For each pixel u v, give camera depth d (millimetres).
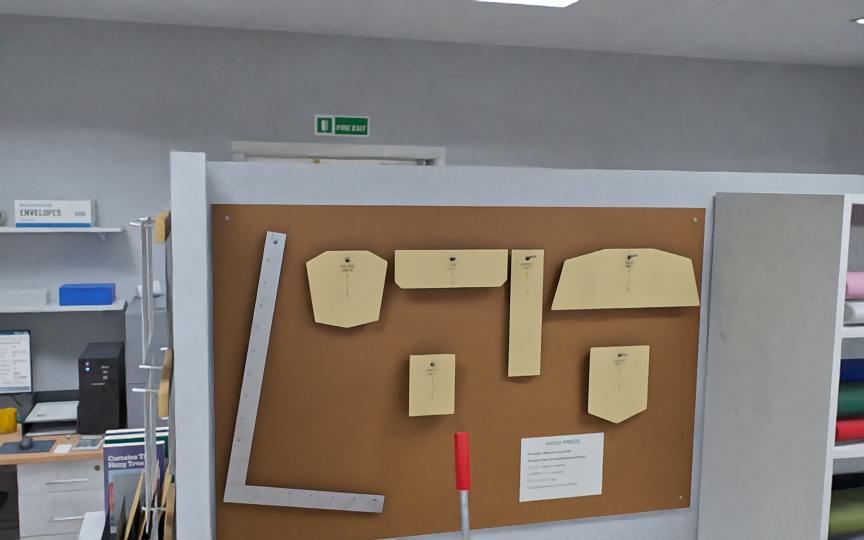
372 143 4429
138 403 3633
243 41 4197
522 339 1913
